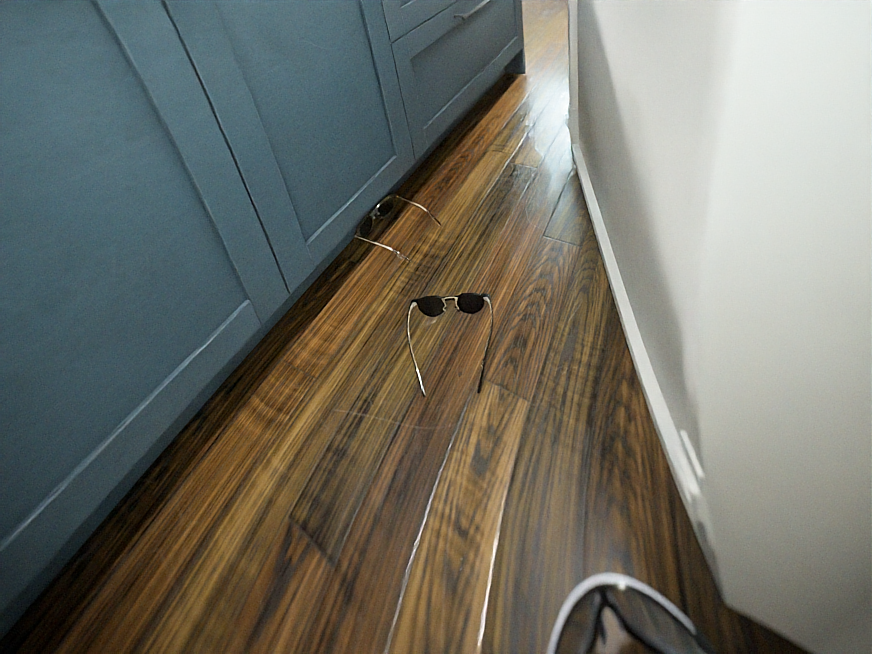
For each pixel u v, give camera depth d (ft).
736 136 1.091
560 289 2.785
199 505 2.238
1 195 1.600
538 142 4.201
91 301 1.823
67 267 1.748
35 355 1.754
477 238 3.241
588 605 1.734
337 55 2.727
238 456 2.326
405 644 1.844
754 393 1.465
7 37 1.559
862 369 1.359
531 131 4.385
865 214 1.152
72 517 1.964
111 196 1.803
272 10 2.302
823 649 1.812
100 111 1.739
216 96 2.067
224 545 2.121
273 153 2.402
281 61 2.380
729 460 1.602
